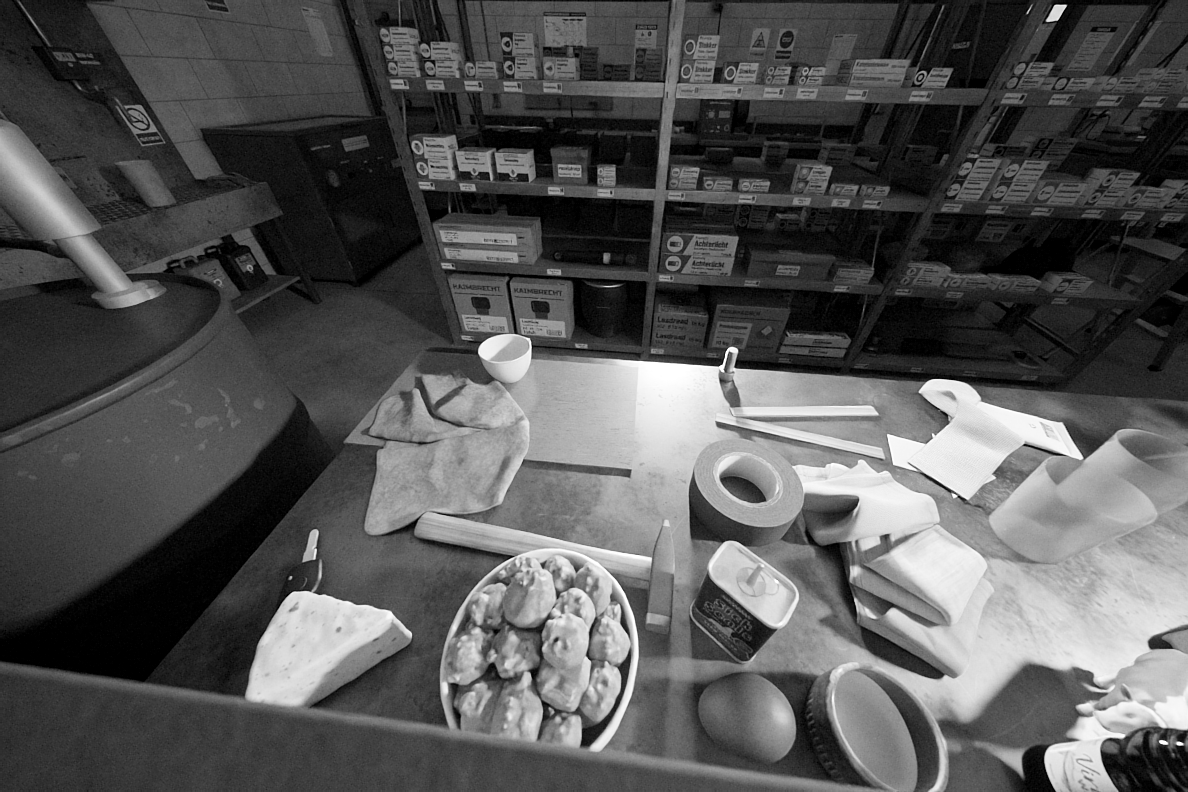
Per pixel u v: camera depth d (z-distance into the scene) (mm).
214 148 2417
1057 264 1966
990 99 1391
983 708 350
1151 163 1816
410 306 2792
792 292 2535
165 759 104
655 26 3591
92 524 510
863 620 394
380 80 1543
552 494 522
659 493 526
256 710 112
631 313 2580
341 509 499
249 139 2361
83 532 506
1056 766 292
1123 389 2163
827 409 661
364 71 3550
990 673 371
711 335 2186
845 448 591
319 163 2547
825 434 619
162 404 541
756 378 732
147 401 524
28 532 470
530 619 307
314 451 846
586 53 2102
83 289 736
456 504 503
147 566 577
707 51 1409
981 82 1966
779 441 606
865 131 3614
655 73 2126
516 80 1501
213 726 109
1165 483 554
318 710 114
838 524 457
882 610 400
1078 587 437
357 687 355
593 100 3953
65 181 609
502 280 2115
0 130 528
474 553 456
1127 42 1939
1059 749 297
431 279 3163
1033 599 426
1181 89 1342
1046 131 3793
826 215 2471
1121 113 3650
